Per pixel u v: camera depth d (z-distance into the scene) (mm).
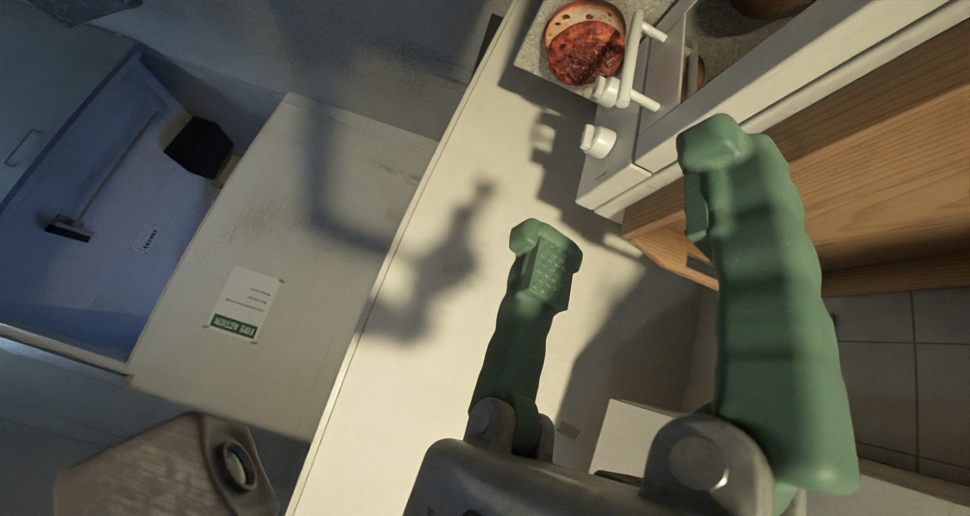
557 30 380
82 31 1623
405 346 501
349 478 442
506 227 581
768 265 55
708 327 620
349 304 1806
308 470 427
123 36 1684
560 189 626
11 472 979
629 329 605
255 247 1730
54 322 2034
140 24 1571
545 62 451
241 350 1613
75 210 1926
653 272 646
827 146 155
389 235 1936
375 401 474
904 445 294
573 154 652
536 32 406
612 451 357
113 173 2042
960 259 225
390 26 1295
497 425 90
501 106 633
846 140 147
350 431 456
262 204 1781
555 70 428
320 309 1761
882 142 168
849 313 390
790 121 182
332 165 1928
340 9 1256
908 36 122
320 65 1635
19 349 1285
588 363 571
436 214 554
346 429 455
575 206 627
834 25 132
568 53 392
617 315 604
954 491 156
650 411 332
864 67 141
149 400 1447
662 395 598
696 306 661
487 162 598
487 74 642
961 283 221
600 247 623
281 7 1300
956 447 259
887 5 116
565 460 526
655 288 640
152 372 1476
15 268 1679
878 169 186
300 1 1251
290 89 1906
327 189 1893
